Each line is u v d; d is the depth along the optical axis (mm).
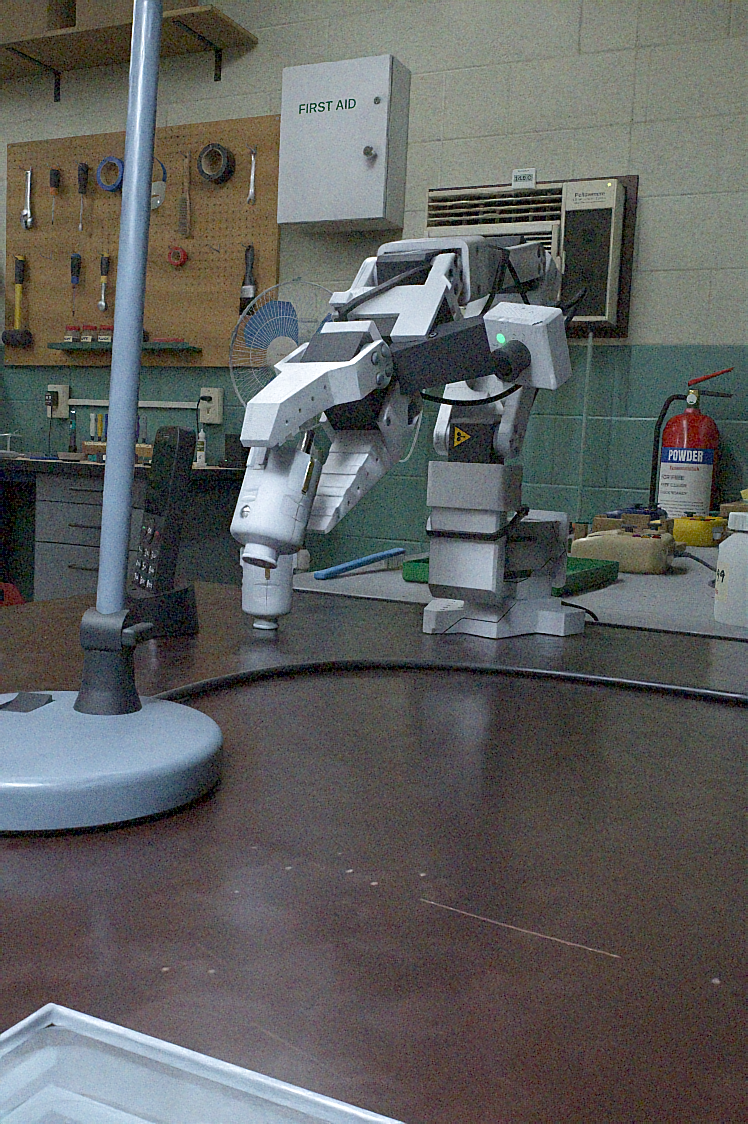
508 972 235
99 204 3619
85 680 373
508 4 2992
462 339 500
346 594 855
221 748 352
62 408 3742
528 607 690
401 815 334
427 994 223
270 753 395
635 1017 218
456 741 424
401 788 361
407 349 501
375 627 693
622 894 280
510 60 3001
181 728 358
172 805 321
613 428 2951
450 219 3009
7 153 3778
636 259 2893
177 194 3480
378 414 504
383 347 486
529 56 2977
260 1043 202
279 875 282
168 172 3489
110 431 373
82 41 3393
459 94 3073
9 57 3566
